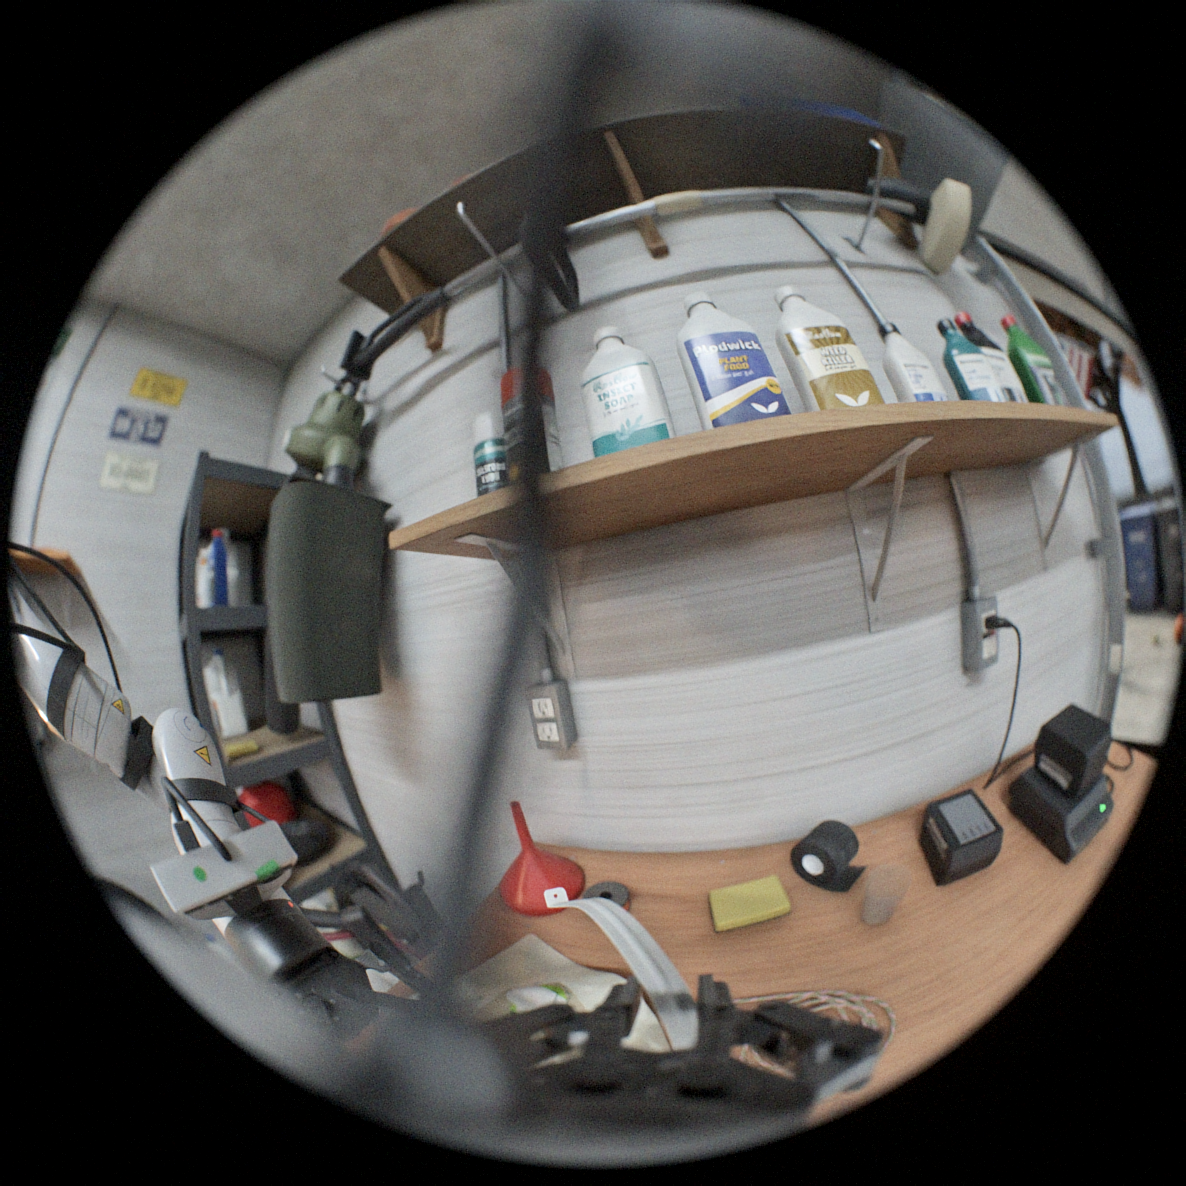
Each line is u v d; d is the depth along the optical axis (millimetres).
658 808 464
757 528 434
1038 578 243
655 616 476
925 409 167
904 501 359
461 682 583
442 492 607
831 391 271
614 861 450
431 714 610
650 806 468
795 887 284
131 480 341
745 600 438
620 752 486
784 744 410
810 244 376
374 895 419
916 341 325
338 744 751
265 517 863
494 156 471
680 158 322
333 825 733
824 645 399
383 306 609
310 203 341
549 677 500
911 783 326
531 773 535
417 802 636
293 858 83
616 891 350
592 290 521
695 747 451
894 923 138
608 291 510
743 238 422
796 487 353
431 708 609
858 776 364
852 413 191
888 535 309
